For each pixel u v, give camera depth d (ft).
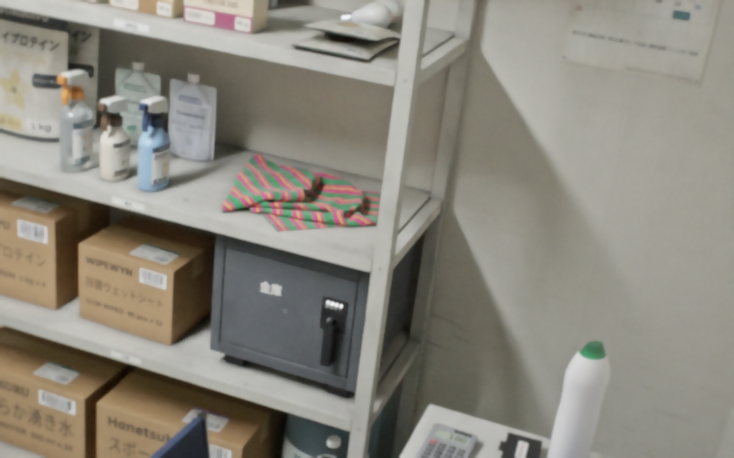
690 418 7.632
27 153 7.443
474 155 7.481
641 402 7.725
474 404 8.249
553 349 7.824
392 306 7.466
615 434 7.900
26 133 7.685
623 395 7.757
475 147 7.456
